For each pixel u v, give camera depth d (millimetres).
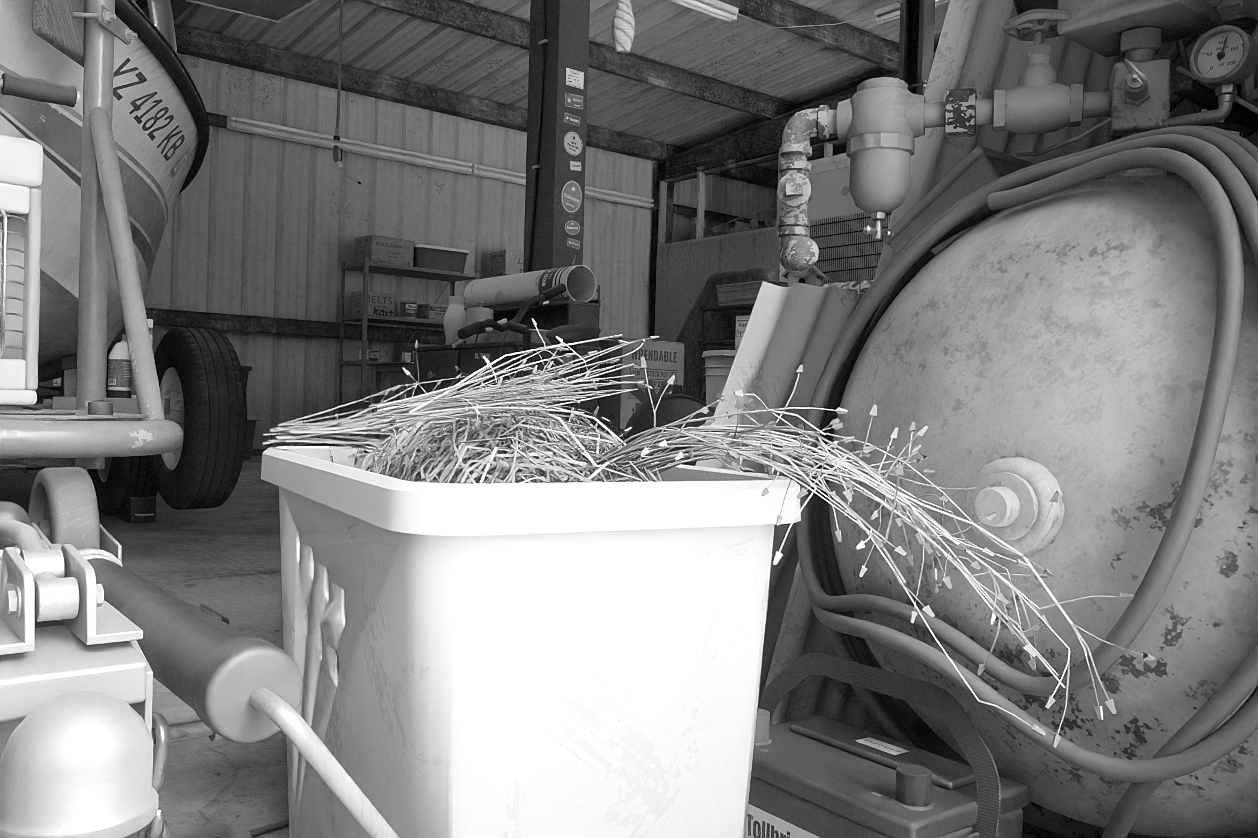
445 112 10611
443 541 713
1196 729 783
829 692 1527
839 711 1539
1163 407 813
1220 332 778
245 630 2371
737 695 833
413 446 965
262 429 9567
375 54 9604
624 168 12185
